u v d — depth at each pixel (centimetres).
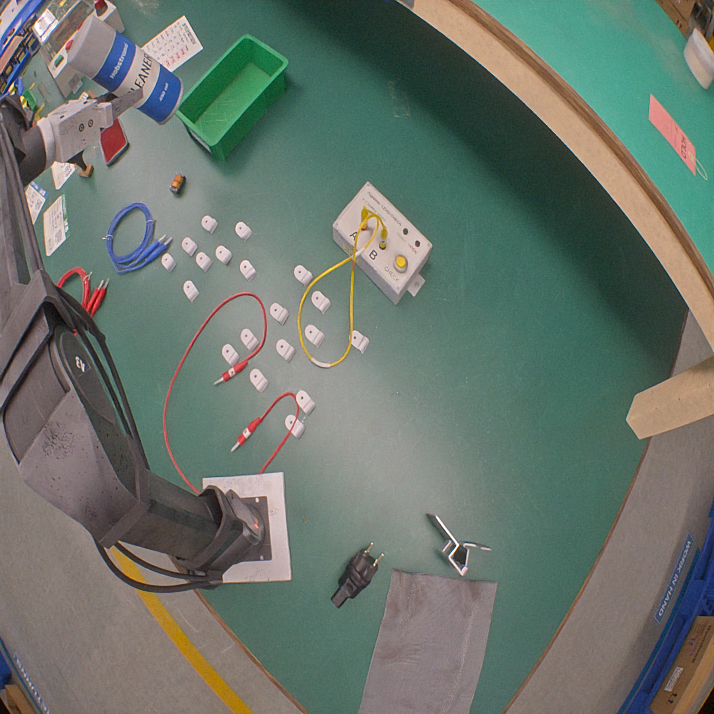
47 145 37.5
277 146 75.1
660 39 42.2
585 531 60.7
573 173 75.3
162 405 64.7
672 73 40.4
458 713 54.3
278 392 65.5
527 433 64.4
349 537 61.0
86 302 68.4
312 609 58.5
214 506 42.8
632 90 38.2
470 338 67.6
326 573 59.7
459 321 68.2
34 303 22.4
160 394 65.1
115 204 72.8
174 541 35.1
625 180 38.0
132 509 27.2
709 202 35.4
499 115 77.6
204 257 70.0
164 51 81.5
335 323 67.9
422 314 68.4
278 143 75.2
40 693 105.8
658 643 116.9
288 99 77.6
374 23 82.8
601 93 37.5
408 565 60.1
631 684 113.8
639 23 42.3
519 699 117.4
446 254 70.7
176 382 65.5
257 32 82.2
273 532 59.9
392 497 62.3
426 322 68.1
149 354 66.5
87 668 114.9
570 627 122.9
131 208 71.8
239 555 46.7
